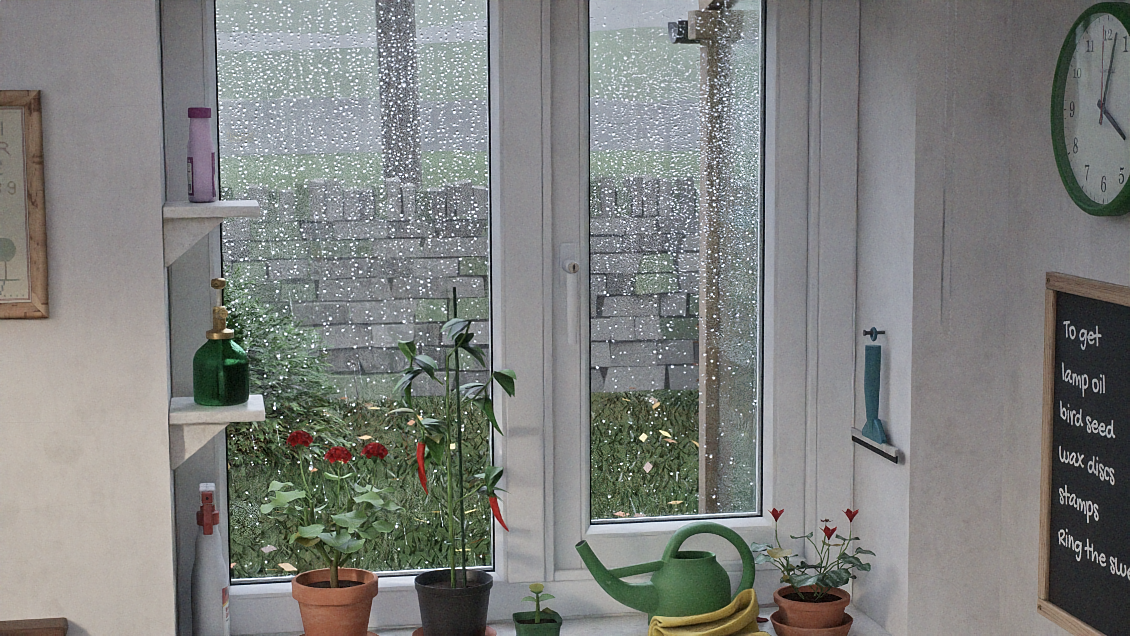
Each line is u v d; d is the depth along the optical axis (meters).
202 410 2.642
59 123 2.541
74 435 2.593
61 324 2.573
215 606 2.800
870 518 3.009
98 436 2.600
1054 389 2.655
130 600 2.634
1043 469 2.681
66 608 2.619
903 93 2.815
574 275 2.926
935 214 2.793
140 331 2.594
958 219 2.800
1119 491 2.472
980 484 2.857
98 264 2.573
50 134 2.541
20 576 2.602
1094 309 2.528
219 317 2.658
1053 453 2.664
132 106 2.557
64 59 2.533
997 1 2.772
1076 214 2.592
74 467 2.599
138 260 2.582
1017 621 2.821
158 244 2.585
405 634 2.934
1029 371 2.756
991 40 2.777
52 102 2.536
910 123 2.791
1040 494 2.693
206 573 2.798
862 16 2.982
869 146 2.966
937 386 2.825
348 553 2.790
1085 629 2.565
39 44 2.525
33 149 2.519
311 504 2.799
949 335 2.819
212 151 2.681
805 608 2.861
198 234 2.617
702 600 2.924
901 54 2.819
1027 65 2.734
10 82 2.523
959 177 2.793
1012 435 2.821
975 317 2.824
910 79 2.786
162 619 2.646
